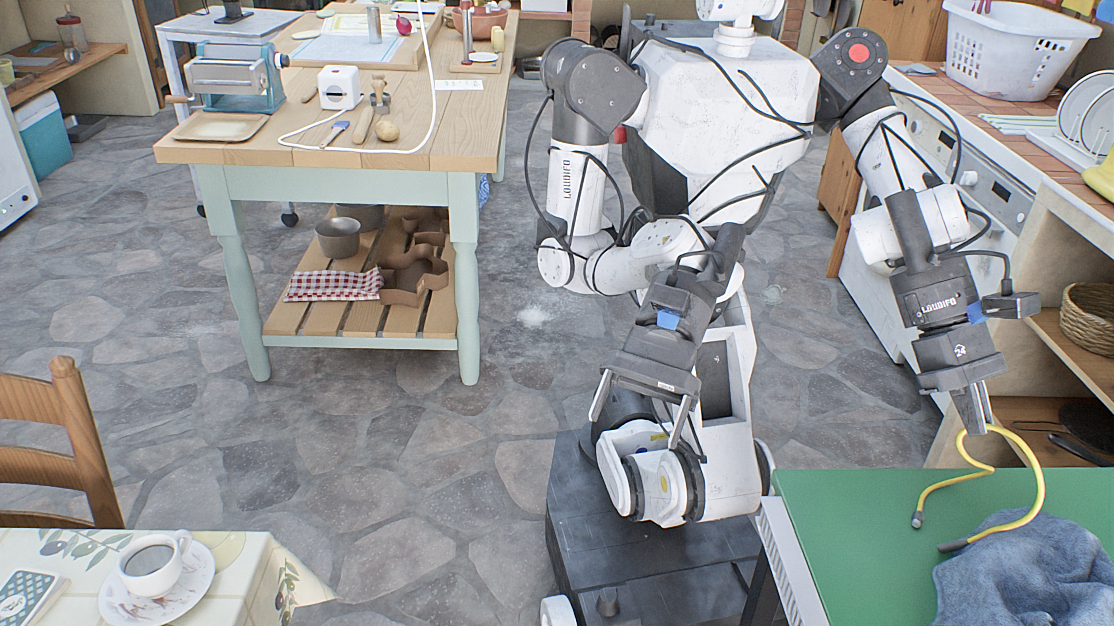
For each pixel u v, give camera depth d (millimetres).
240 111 2022
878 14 2942
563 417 2242
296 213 3304
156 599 812
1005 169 1851
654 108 1076
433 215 2910
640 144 1176
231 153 1832
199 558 851
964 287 841
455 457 2077
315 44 2607
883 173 1135
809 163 4110
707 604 1496
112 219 3178
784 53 1120
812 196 3729
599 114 1065
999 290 1744
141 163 3694
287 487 1955
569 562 1594
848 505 1006
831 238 3340
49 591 803
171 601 808
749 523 1707
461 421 2204
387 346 2259
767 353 2570
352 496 1940
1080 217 1486
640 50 1114
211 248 3006
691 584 1535
